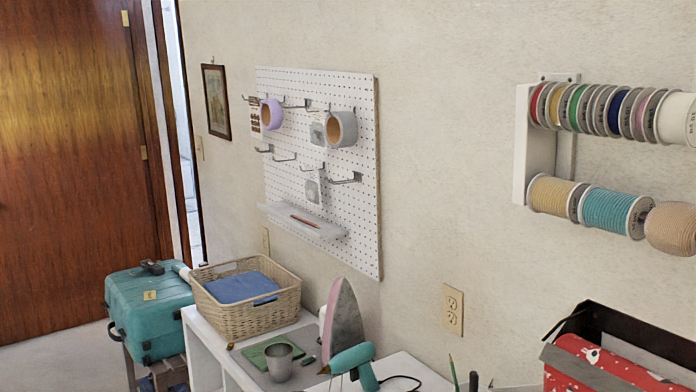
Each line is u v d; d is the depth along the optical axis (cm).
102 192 363.2
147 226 382.5
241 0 210.5
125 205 372.3
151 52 379.7
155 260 390.1
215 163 263.9
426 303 150.8
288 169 198.4
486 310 132.5
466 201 131.5
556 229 112.1
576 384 97.8
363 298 176.7
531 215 116.6
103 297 376.8
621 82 96.0
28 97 331.6
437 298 146.6
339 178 171.5
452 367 124.5
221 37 231.9
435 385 143.8
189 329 211.4
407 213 150.7
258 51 206.5
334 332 161.2
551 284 115.6
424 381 145.6
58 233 354.6
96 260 369.7
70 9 333.8
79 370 324.8
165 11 618.3
